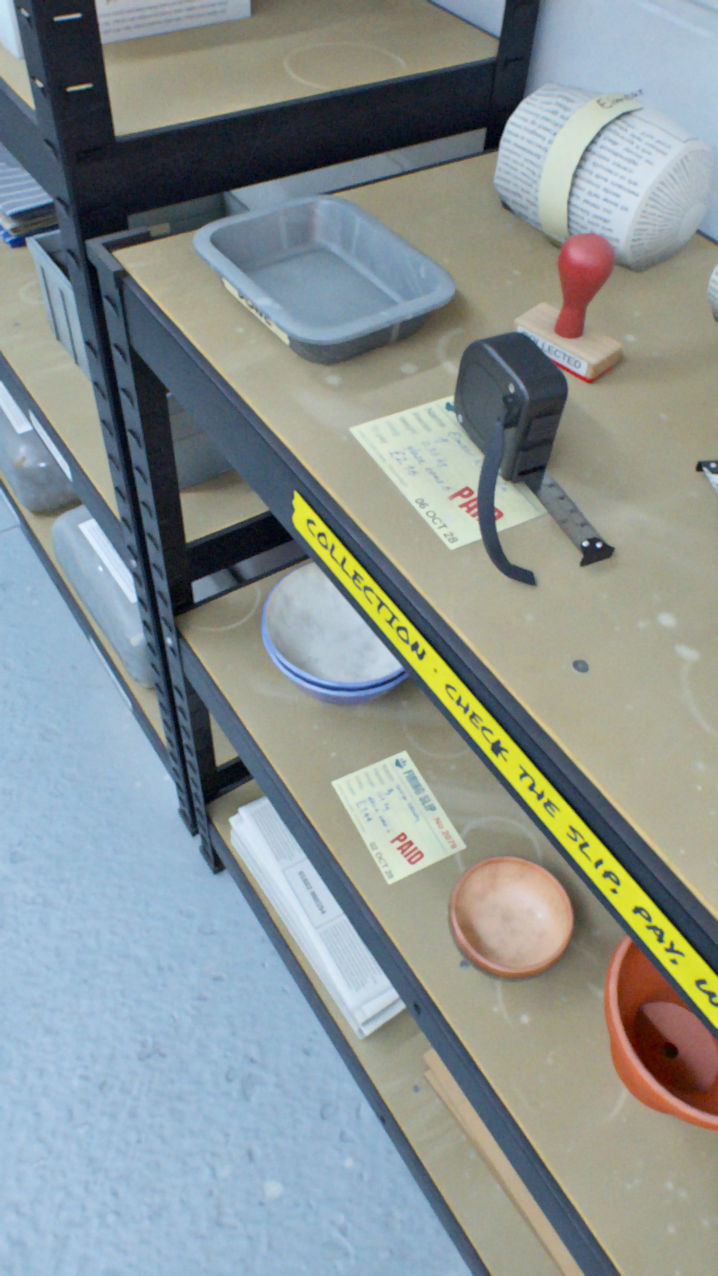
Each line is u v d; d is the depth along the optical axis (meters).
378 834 0.778
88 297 0.679
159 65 0.696
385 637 0.479
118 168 0.625
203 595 1.285
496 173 0.643
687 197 0.581
